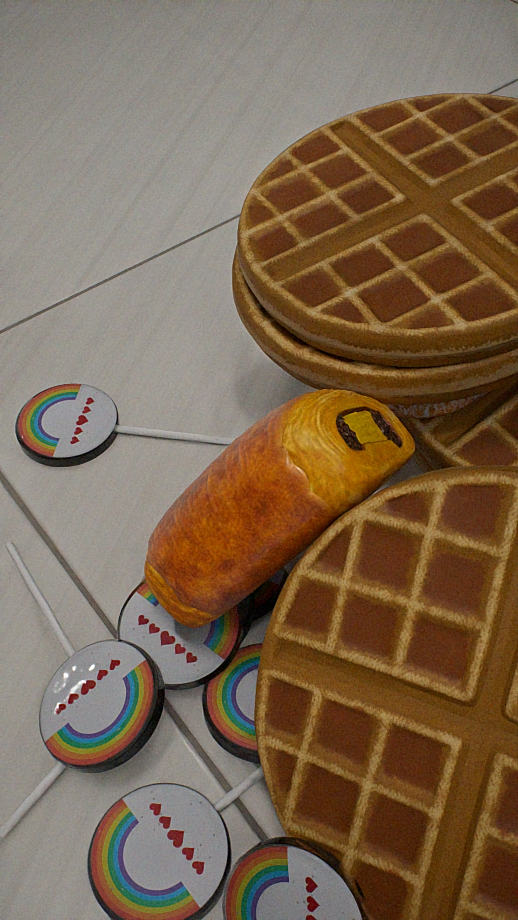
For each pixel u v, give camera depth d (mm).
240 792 380
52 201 654
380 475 346
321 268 395
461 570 317
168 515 378
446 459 407
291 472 337
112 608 443
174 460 499
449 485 319
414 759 320
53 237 628
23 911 360
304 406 351
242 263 415
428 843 314
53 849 374
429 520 321
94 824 379
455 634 316
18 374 545
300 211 423
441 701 319
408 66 749
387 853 322
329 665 338
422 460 432
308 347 394
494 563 310
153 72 760
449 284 377
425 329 360
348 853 327
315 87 735
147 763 395
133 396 530
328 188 429
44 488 491
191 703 411
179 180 663
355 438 351
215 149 686
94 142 698
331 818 333
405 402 385
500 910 303
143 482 490
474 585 314
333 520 347
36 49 792
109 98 737
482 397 420
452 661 316
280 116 710
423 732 318
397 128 450
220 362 544
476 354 365
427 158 433
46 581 454
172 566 368
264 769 344
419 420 417
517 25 784
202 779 389
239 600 374
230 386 532
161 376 539
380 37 781
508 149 423
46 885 365
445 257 387
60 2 845
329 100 722
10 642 434
